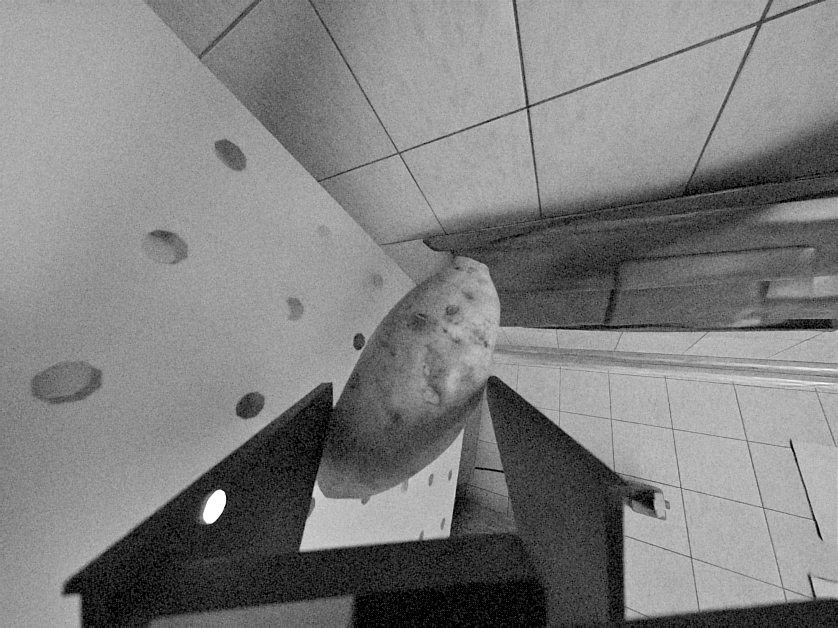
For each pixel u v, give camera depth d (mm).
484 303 102
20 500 73
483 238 372
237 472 51
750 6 176
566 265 378
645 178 292
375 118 289
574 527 52
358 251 185
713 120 234
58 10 78
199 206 106
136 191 91
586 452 53
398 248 509
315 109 293
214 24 240
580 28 198
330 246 164
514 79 234
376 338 101
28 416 73
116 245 87
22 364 73
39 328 75
